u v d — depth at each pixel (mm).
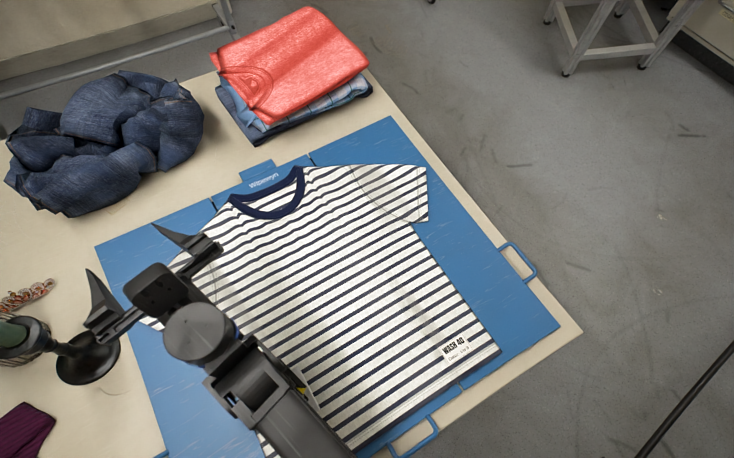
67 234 911
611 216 1938
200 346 466
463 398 785
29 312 841
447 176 997
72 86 2189
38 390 783
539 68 2329
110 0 2138
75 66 2246
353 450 731
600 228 1910
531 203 1960
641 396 1613
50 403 774
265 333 813
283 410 502
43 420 753
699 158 2083
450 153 2076
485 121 2167
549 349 827
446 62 2340
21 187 834
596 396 1606
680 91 2263
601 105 2221
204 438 741
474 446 1522
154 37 2356
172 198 954
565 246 1868
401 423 755
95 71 2037
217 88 1058
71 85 2192
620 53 2202
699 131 2152
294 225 915
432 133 2127
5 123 2079
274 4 2502
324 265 876
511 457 1512
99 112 918
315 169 982
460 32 2441
